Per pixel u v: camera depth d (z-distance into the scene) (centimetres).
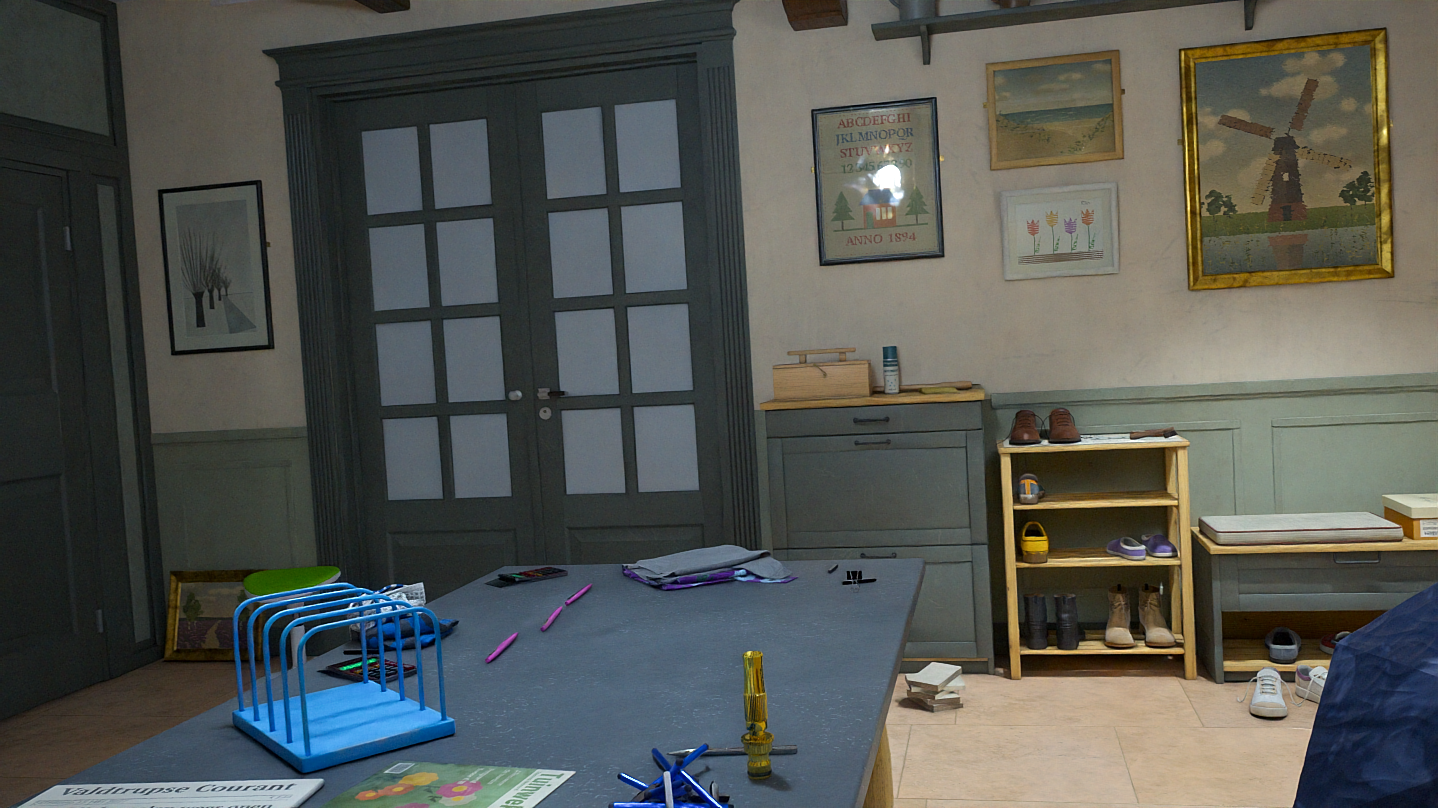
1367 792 213.8
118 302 504.0
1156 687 396.0
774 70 453.0
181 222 509.4
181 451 517.3
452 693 153.4
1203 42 420.5
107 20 504.9
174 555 521.1
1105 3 410.9
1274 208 417.4
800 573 219.3
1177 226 425.9
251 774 126.9
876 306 450.2
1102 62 426.6
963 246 442.1
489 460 500.9
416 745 133.3
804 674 152.6
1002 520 445.0
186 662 510.1
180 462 517.7
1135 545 412.4
